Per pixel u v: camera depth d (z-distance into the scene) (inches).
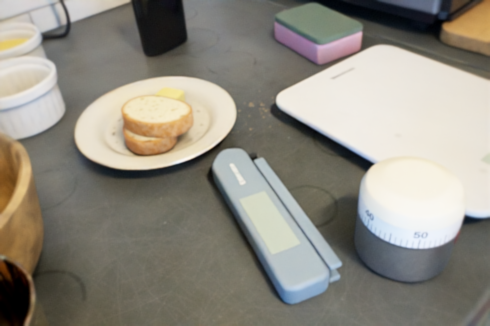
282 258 11.72
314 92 17.68
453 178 11.09
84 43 24.45
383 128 15.60
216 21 25.48
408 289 11.55
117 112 18.10
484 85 17.23
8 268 8.59
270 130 17.18
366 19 24.28
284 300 11.41
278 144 16.49
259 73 20.59
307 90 17.83
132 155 15.99
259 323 11.10
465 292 11.37
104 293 12.07
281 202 13.99
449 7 20.49
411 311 11.08
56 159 16.72
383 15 24.52
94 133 16.65
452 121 15.64
